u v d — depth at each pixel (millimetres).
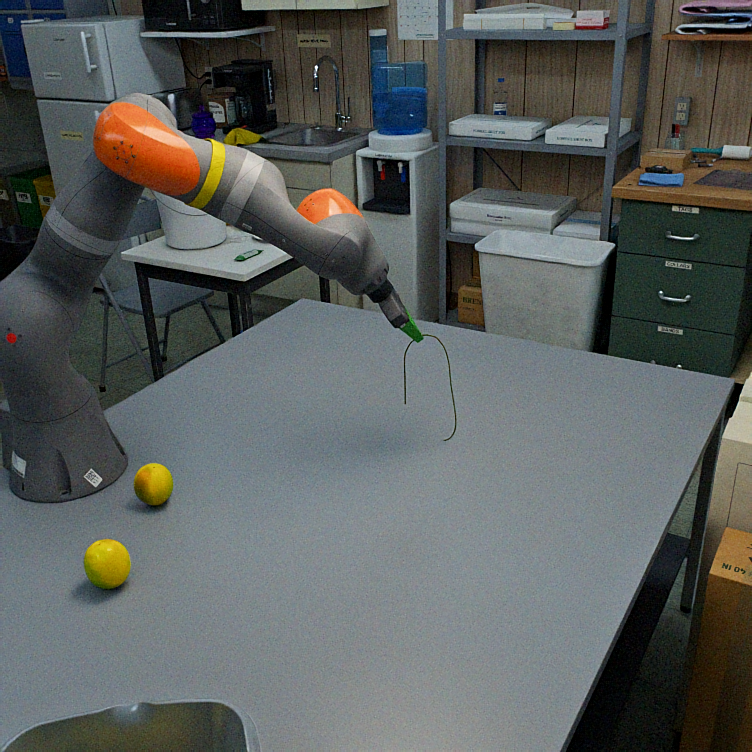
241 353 2336
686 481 1696
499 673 1263
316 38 4252
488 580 1451
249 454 1854
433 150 3919
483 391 2078
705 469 2178
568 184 3894
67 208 1512
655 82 3529
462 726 1179
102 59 4182
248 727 1036
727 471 1693
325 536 1579
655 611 2068
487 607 1391
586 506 1633
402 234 3960
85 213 1508
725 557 1636
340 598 1424
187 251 3122
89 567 1428
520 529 1576
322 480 1750
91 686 1271
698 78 3440
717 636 1645
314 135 4342
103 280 3413
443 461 1798
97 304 4760
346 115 4259
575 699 1214
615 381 2099
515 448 1834
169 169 1441
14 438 1725
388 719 1194
